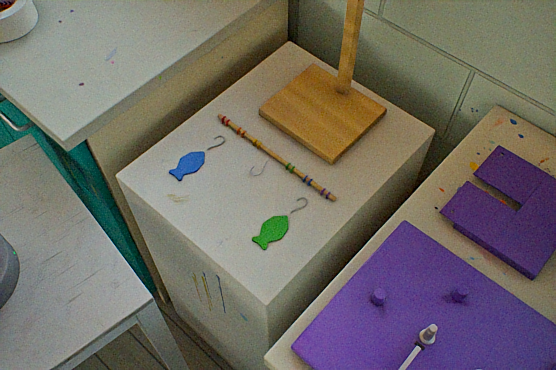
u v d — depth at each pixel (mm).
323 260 938
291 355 728
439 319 736
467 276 769
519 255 787
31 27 1009
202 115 1032
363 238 1086
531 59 865
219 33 1017
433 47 984
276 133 1009
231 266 863
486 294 755
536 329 728
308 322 752
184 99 1060
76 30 1012
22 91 931
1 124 1355
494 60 913
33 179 985
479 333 725
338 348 715
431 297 752
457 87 1006
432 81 1038
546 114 912
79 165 1021
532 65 871
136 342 1505
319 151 966
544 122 925
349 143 973
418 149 994
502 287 761
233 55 1100
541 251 791
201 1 1056
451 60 975
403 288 759
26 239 919
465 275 770
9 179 985
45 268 891
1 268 841
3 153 1016
